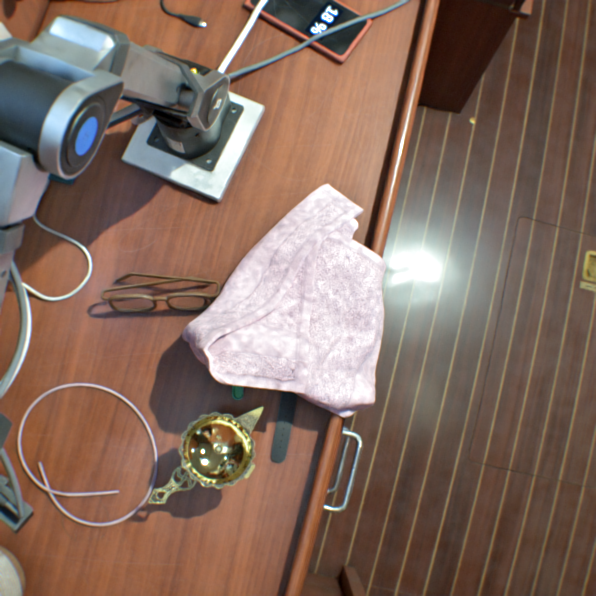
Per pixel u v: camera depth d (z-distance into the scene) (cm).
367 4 86.6
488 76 170.5
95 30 45.7
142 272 81.1
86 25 46.2
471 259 163.4
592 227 164.9
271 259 77.7
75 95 41.1
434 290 162.2
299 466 78.0
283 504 77.4
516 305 161.9
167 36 85.6
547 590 152.1
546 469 156.3
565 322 161.4
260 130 83.8
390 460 156.4
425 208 165.1
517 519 154.5
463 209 165.2
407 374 159.3
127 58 49.2
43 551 76.2
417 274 162.8
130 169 83.0
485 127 168.4
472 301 161.9
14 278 50.9
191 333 72.7
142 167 81.7
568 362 160.0
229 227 82.0
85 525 76.7
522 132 168.3
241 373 70.7
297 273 77.2
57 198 82.4
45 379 79.2
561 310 161.8
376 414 157.9
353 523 154.2
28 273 81.0
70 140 41.7
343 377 75.5
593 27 173.2
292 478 77.8
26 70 42.0
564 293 162.5
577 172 167.0
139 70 52.3
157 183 82.7
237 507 77.3
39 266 81.1
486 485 155.7
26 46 44.9
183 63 63.2
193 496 77.4
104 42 45.6
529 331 161.0
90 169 82.9
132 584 75.8
